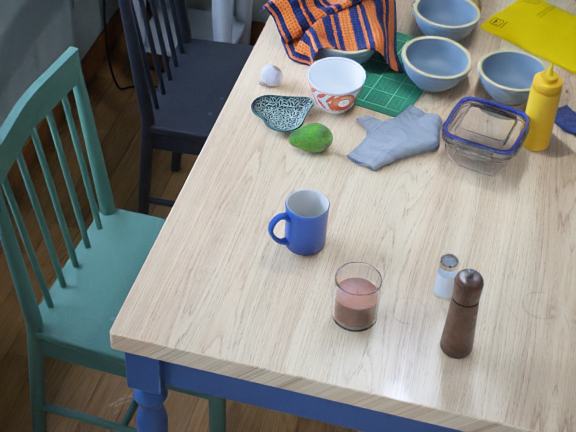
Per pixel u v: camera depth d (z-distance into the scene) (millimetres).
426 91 2507
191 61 3078
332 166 2314
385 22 2615
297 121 2400
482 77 2444
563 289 2084
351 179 2287
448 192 2269
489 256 2140
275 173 2291
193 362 1956
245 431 2757
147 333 1968
